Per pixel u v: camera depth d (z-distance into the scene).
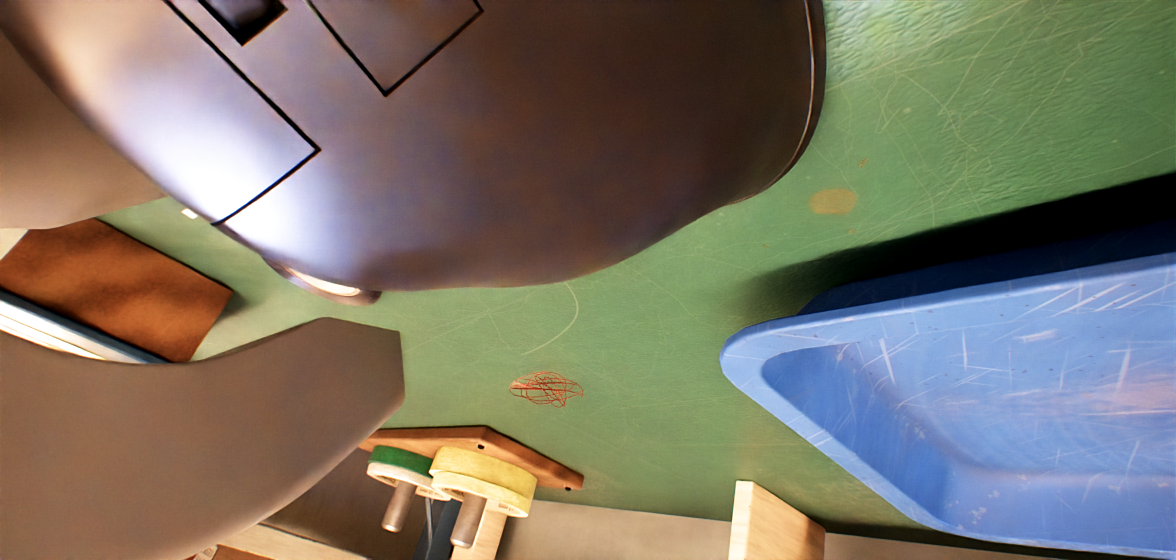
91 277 0.312
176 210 0.284
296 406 0.090
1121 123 0.121
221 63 0.057
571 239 0.097
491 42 0.071
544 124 0.080
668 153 0.100
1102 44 0.109
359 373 0.107
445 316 0.308
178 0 0.053
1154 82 0.112
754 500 0.411
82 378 0.064
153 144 0.058
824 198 0.162
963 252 0.165
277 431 0.085
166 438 0.070
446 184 0.076
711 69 0.097
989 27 0.112
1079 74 0.115
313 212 0.069
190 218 0.287
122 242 0.325
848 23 0.118
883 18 0.116
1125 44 0.108
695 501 0.520
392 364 0.118
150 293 0.330
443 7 0.066
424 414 0.512
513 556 0.747
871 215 0.162
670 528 0.610
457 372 0.384
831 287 0.196
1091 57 0.111
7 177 0.104
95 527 0.061
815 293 0.201
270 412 0.085
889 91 0.129
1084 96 0.118
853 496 0.385
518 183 0.083
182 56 0.055
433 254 0.082
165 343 0.330
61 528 0.059
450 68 0.069
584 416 0.392
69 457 0.061
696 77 0.095
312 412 0.093
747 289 0.210
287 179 0.065
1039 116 0.124
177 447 0.071
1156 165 0.127
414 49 0.066
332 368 0.100
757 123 0.115
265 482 0.081
